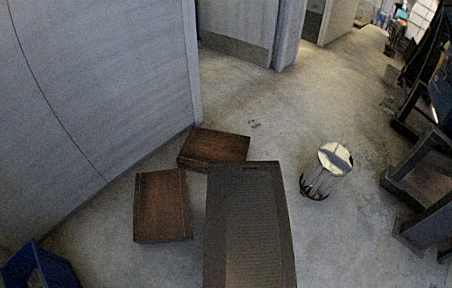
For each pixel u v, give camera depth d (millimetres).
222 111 1479
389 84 1979
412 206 840
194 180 1076
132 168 1101
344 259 735
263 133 1326
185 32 858
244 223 456
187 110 1221
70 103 612
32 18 306
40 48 396
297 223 898
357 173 1088
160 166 1135
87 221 855
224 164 578
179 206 886
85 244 762
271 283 351
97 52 597
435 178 982
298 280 697
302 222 899
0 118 354
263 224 453
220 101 1565
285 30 1571
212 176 550
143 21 669
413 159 751
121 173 1046
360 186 1021
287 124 1391
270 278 360
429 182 968
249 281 357
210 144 1152
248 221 460
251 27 1767
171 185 963
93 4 464
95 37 554
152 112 1007
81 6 433
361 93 1767
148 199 903
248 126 1371
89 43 549
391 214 860
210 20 2075
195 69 1062
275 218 463
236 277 364
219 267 381
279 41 1708
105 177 960
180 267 751
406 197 866
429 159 867
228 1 1727
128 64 741
